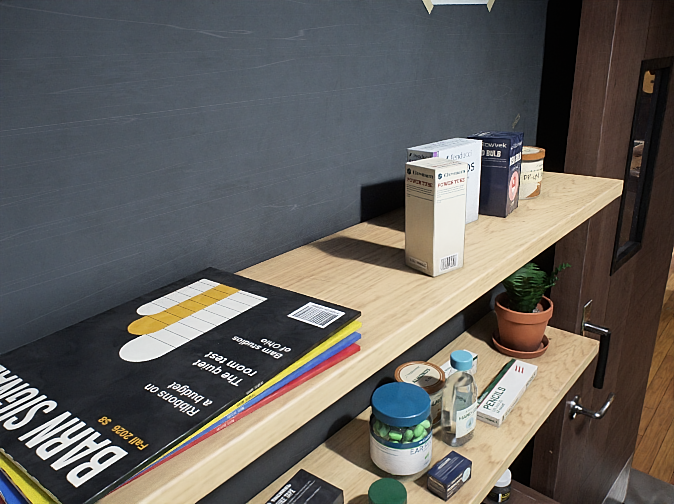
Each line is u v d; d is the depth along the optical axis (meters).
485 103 1.026
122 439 0.336
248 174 0.628
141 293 0.555
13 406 0.373
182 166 0.560
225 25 0.564
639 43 1.132
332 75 0.699
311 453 0.826
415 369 0.897
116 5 0.477
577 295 1.213
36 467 0.316
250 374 0.398
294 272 0.632
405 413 0.733
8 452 0.329
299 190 0.697
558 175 1.034
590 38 1.046
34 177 0.455
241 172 0.620
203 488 0.347
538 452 1.410
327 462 0.807
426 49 0.845
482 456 0.805
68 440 0.337
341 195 0.763
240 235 0.638
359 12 0.713
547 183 0.979
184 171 0.563
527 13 1.080
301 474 0.657
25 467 0.316
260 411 0.388
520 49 1.090
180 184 0.563
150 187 0.538
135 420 0.353
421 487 0.753
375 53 0.755
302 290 0.583
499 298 1.087
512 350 1.044
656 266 1.720
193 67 0.546
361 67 0.738
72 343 0.454
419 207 0.591
